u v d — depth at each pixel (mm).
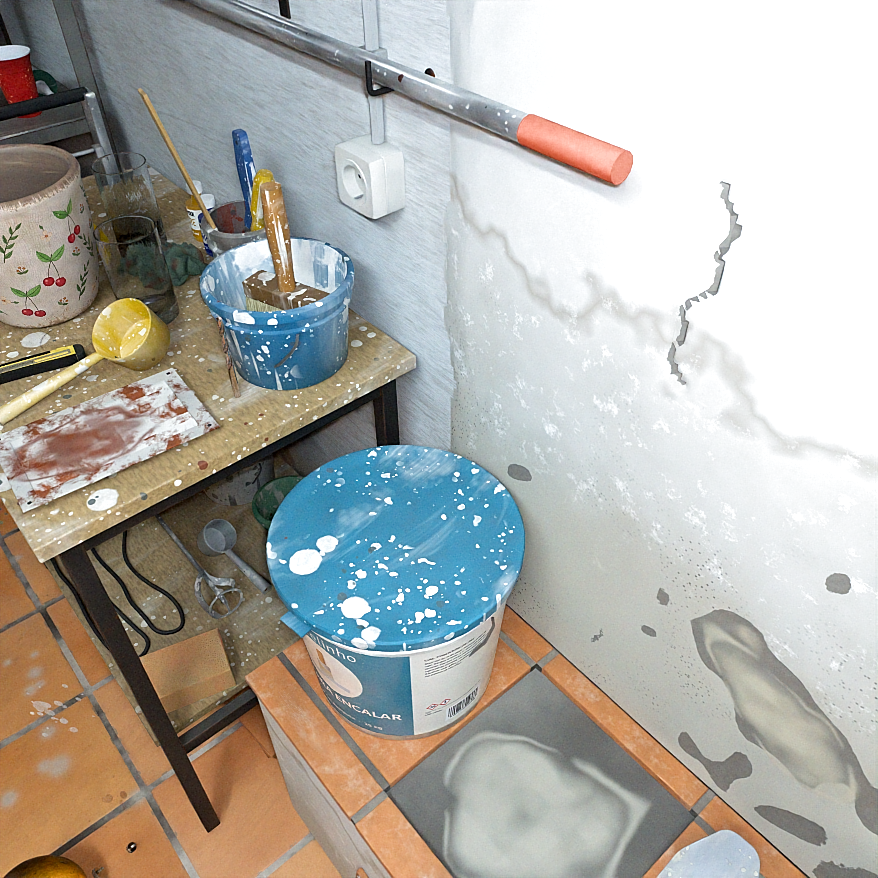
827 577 674
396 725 978
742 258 596
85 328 1082
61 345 1053
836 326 562
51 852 1343
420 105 825
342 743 1016
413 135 856
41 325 1069
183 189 1451
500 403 938
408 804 971
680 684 915
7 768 1450
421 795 979
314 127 1005
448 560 891
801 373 602
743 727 861
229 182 1281
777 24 501
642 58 585
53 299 1041
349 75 897
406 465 1004
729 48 531
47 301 1039
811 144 518
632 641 952
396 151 883
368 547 906
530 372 864
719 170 577
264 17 867
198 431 901
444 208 873
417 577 874
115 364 1021
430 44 772
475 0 685
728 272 611
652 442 765
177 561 1416
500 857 925
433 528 926
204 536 1376
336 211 1058
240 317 883
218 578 1362
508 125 650
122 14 1305
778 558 707
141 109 1431
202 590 1368
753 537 719
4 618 1691
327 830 1187
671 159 604
